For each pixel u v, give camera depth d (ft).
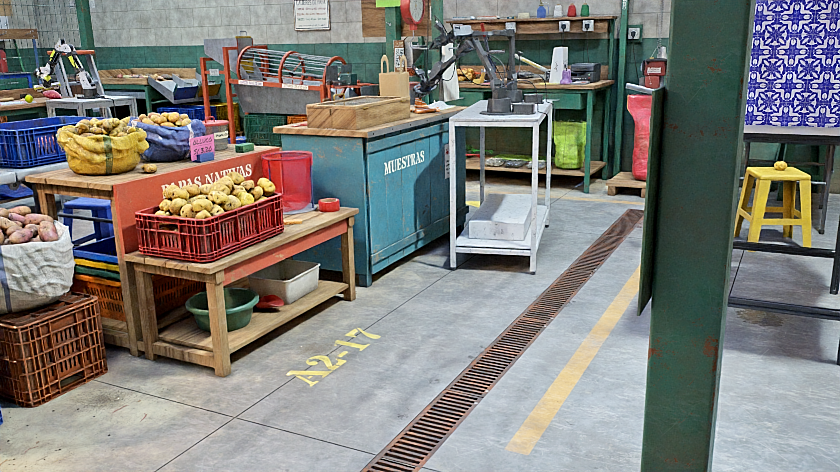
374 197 12.603
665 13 20.016
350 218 11.853
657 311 2.931
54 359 9.078
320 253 13.137
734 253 14.356
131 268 9.987
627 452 7.689
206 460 7.711
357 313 11.689
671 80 2.698
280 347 10.474
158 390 9.271
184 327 10.453
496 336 10.689
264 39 26.094
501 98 13.381
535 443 7.894
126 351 10.452
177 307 11.238
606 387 9.095
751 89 9.110
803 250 12.092
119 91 27.458
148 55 28.713
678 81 2.689
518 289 12.616
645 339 10.474
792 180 14.102
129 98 18.656
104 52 29.727
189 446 7.983
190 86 26.414
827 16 8.585
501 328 10.974
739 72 2.592
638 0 20.243
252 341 10.701
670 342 2.938
